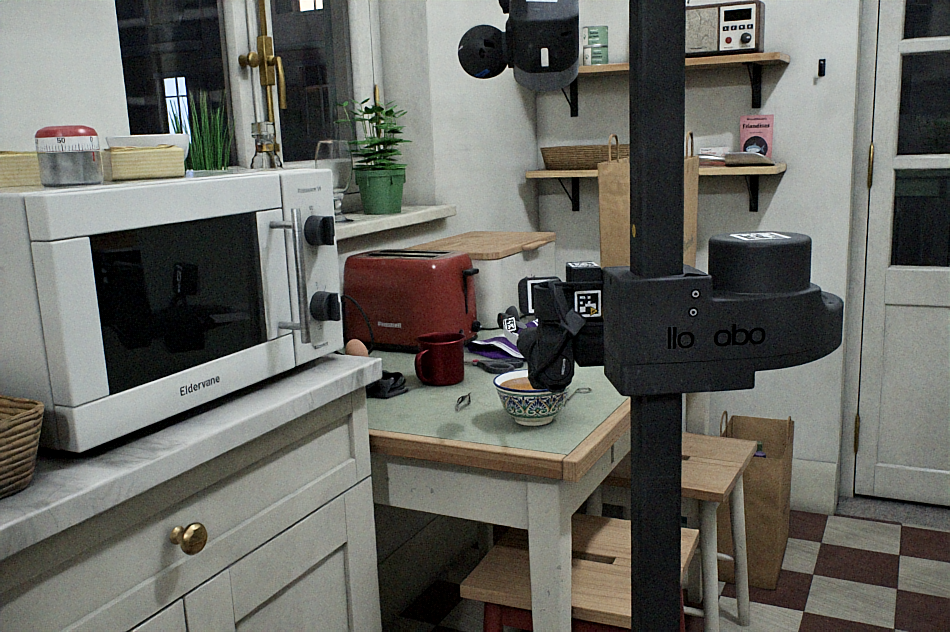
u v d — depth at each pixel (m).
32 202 0.819
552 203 2.937
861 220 2.659
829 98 2.503
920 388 2.687
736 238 0.749
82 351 0.858
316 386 1.117
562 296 1.007
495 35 0.804
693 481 1.839
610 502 1.941
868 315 2.704
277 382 1.141
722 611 2.206
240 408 1.036
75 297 0.847
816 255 2.603
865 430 2.775
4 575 0.770
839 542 2.540
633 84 0.712
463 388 1.546
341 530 1.229
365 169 2.280
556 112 2.867
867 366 2.734
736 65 2.535
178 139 1.145
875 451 2.775
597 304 1.008
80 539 0.839
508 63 0.800
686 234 1.933
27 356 0.867
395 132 2.138
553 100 2.864
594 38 2.618
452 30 2.360
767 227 2.648
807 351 0.747
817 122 2.530
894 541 2.533
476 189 2.540
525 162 2.840
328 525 1.200
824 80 2.500
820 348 0.760
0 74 1.222
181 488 0.952
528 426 1.334
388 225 2.057
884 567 2.389
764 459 2.228
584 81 2.806
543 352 1.020
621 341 0.721
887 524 2.639
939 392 2.666
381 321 1.823
